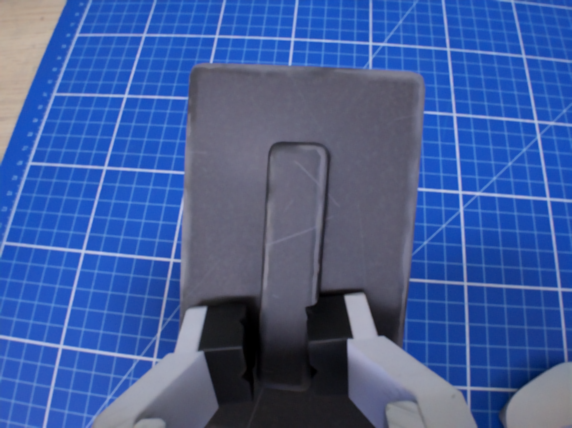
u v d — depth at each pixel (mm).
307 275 93
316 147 91
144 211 220
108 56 260
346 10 266
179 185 225
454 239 208
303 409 104
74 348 195
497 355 187
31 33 275
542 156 224
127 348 194
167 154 232
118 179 227
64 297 204
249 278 103
